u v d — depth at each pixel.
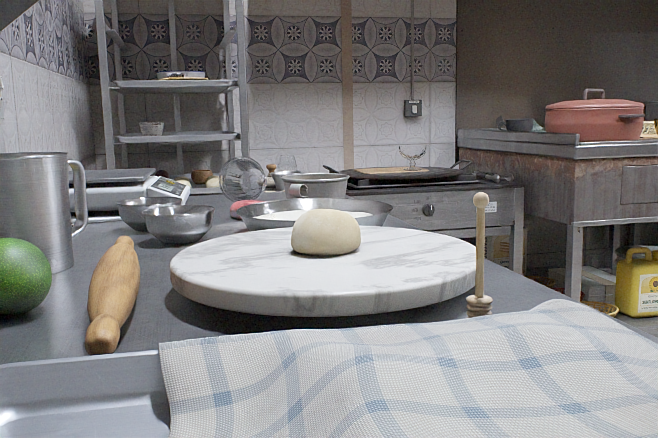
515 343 0.356
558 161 2.322
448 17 3.077
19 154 0.778
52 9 1.992
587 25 3.252
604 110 2.292
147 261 0.779
